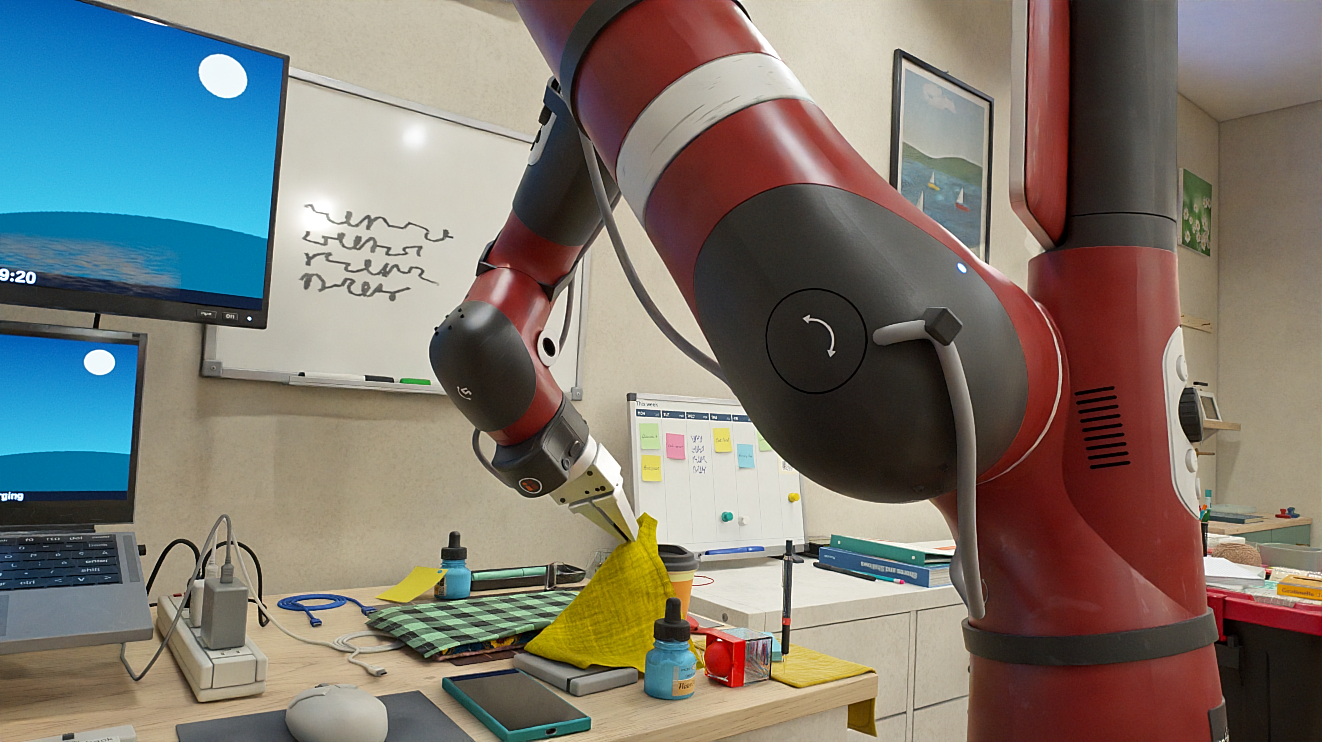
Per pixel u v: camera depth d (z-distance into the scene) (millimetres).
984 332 337
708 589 1301
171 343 1085
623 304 1542
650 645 894
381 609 1076
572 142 728
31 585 723
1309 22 2628
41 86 813
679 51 384
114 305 851
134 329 1060
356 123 1229
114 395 878
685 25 390
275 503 1162
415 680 806
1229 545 1620
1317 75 2996
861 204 348
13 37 799
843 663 925
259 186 938
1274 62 2917
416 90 1299
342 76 1228
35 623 672
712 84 374
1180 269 3193
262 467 1152
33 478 825
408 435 1283
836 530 1905
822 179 352
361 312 1229
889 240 340
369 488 1244
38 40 812
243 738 637
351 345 1220
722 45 385
